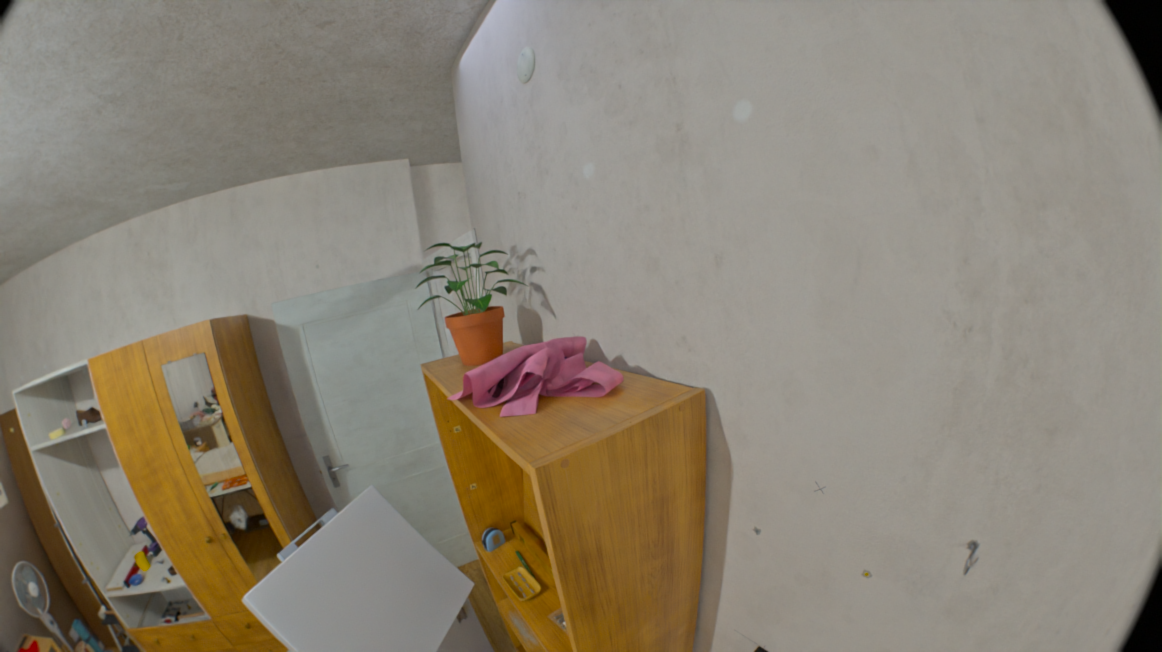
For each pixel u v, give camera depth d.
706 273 0.482
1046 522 0.115
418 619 0.937
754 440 0.467
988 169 0.154
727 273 0.452
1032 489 0.139
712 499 0.558
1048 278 0.124
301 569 0.783
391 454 1.999
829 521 0.370
